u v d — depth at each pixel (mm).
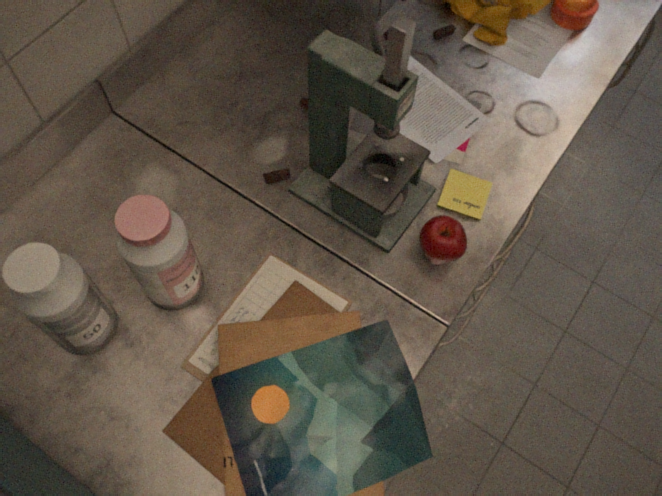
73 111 1069
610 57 1261
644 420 1822
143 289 942
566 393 1849
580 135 2271
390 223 1060
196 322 983
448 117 1177
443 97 1198
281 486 872
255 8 1286
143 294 1000
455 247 980
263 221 1067
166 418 916
